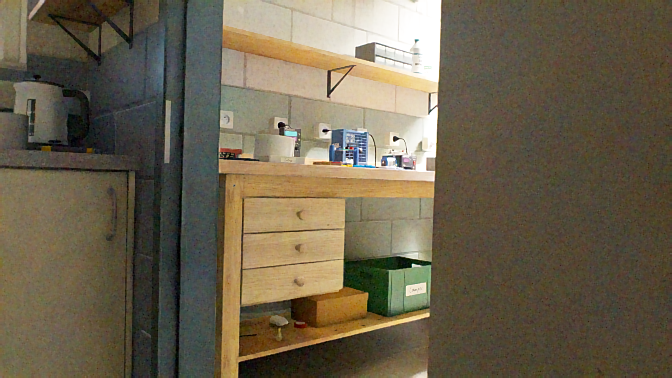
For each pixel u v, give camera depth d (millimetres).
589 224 395
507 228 465
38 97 1444
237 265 1512
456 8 525
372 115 2803
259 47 2165
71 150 1350
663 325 346
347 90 2674
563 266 414
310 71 2507
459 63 521
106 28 1656
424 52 3083
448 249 531
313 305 2133
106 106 1645
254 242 1548
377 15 2800
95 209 1345
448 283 530
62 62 1775
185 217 1298
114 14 1583
